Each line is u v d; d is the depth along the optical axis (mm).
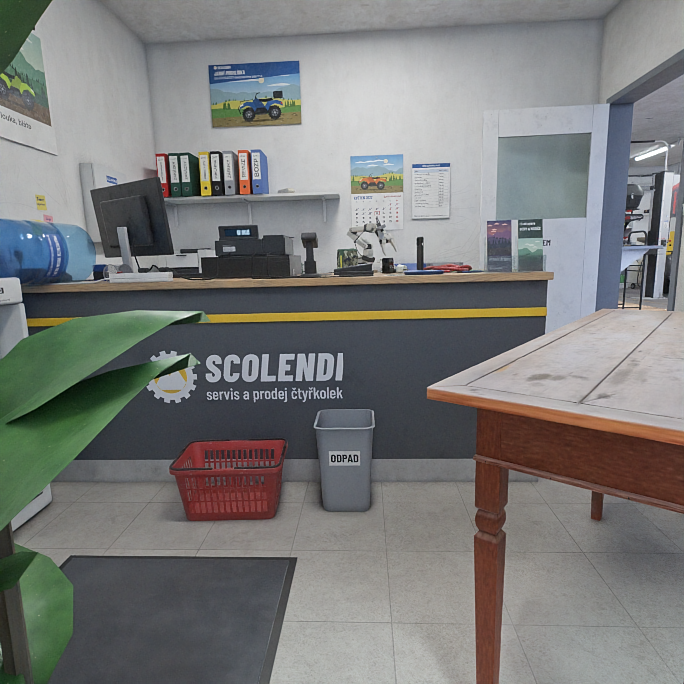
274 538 1738
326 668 1180
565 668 1160
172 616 1354
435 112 3728
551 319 3734
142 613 1369
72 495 2108
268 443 2066
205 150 3875
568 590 1428
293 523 1834
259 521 1854
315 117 3783
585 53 3596
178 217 3984
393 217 3882
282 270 2175
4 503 226
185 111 3828
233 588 1463
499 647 987
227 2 3183
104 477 2225
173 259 3637
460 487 2081
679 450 699
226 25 3492
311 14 3370
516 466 854
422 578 1499
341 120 3776
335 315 2022
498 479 889
